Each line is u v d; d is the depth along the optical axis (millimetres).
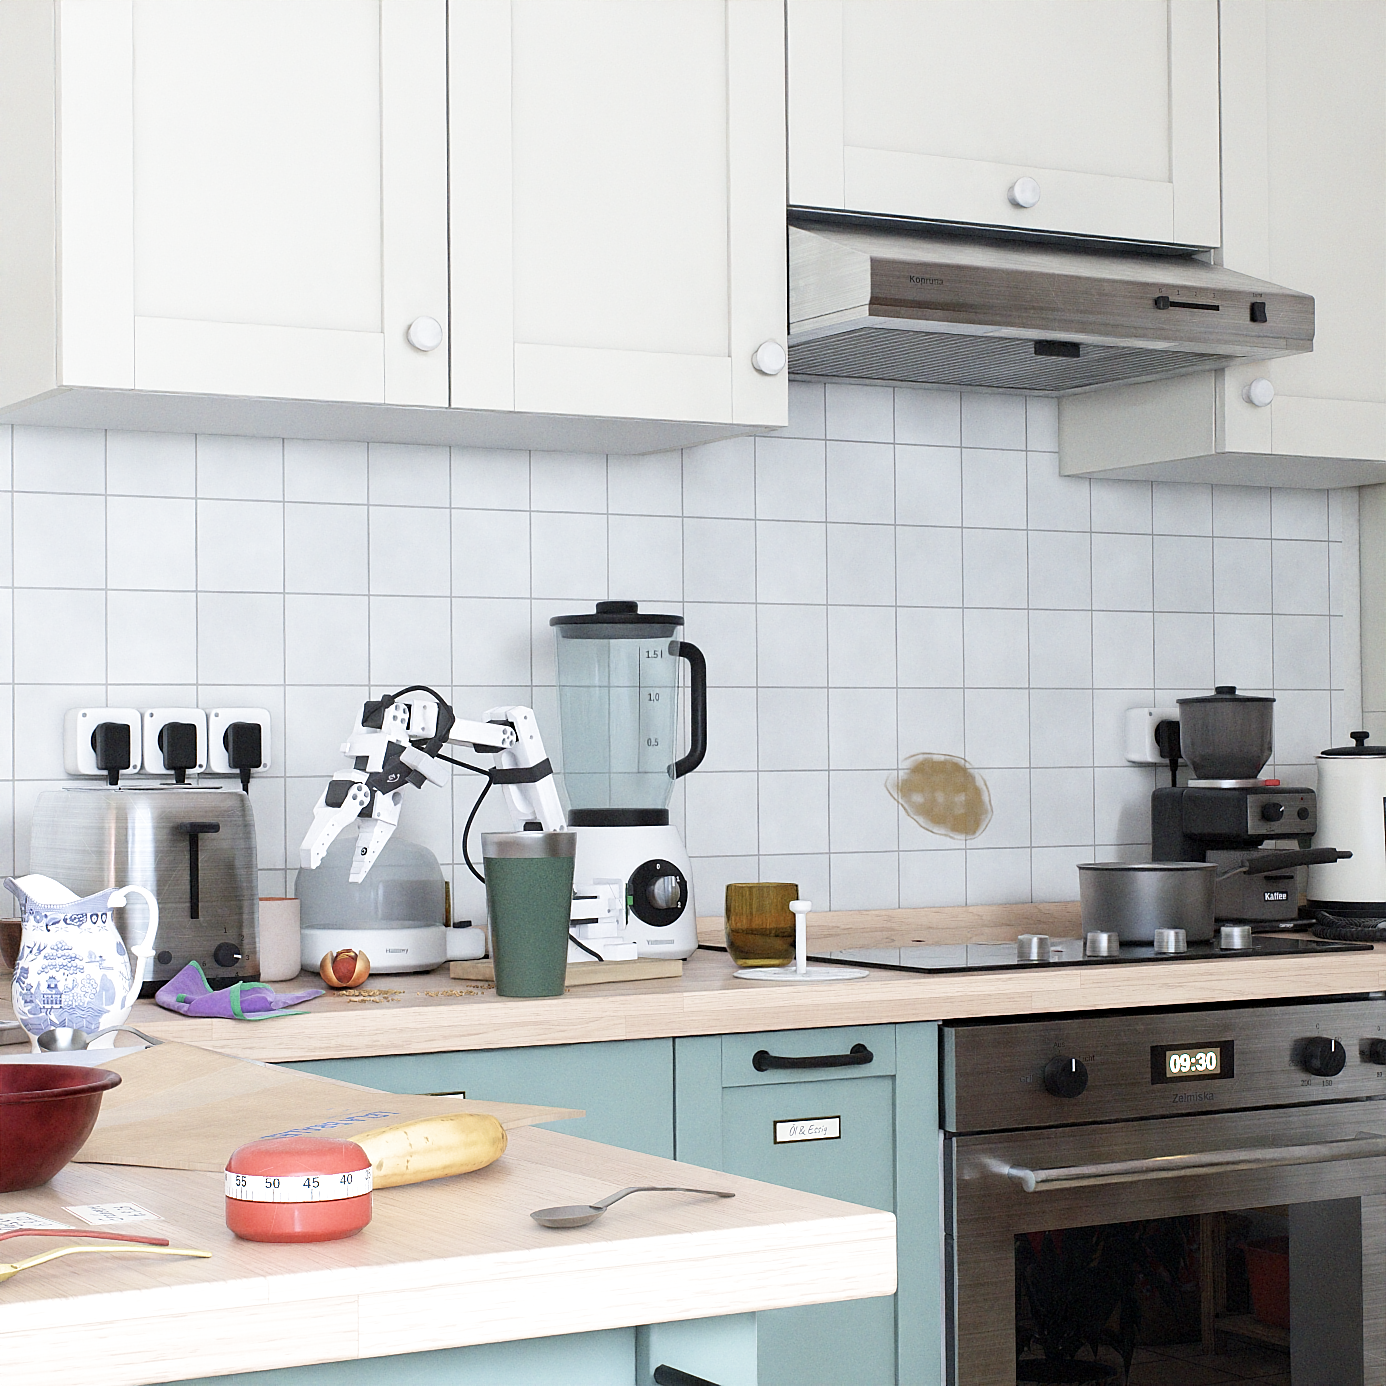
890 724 3553
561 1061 2655
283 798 3157
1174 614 3776
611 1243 1324
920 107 3215
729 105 3084
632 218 3031
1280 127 3474
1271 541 3861
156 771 3040
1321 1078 3078
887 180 3182
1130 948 3153
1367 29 3547
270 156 2832
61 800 2777
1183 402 3475
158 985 2676
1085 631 3704
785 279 3113
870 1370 2823
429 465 3253
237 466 3140
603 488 3362
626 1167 1559
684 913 3082
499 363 2941
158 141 2775
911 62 3211
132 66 2756
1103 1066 2935
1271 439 3446
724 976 2885
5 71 2871
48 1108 1472
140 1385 1278
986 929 3509
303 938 2935
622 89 3029
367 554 3213
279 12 2840
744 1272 1357
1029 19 3293
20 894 2166
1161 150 3383
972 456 3623
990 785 3625
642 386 3023
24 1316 1187
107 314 2738
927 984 2831
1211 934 3259
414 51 2902
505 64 2953
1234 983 3022
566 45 2997
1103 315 3125
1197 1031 2996
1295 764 3873
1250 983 3033
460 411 2941
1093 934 3039
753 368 3090
